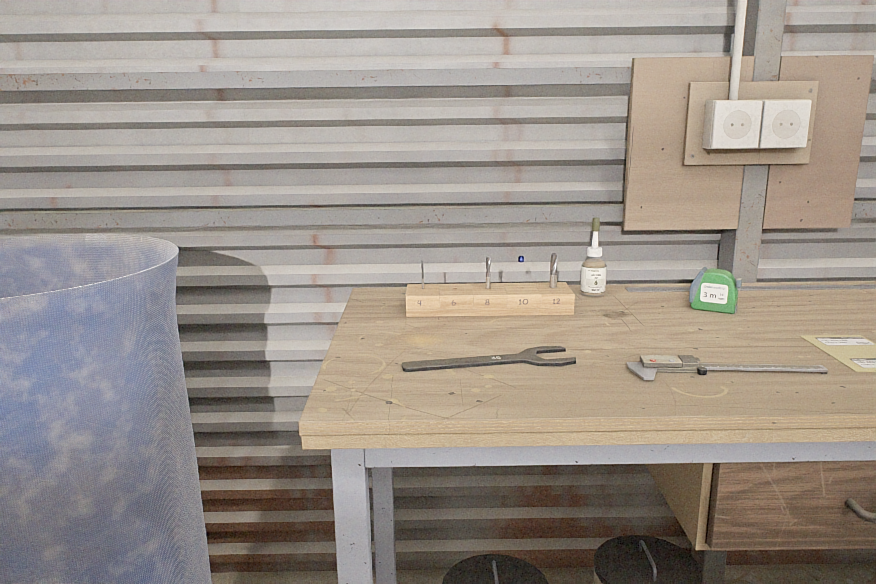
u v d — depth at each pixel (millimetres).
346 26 1366
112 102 1422
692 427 814
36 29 1364
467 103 1415
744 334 1087
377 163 1438
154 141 1443
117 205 1450
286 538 1681
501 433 816
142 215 1397
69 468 961
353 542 883
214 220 1401
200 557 1230
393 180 1465
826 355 995
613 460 857
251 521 1644
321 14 1371
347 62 1387
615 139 1447
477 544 1677
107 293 947
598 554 1237
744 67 1316
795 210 1386
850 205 1384
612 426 813
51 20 1362
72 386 944
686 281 1515
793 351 1012
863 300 1260
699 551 1616
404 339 1082
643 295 1308
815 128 1346
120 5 1376
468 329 1126
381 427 811
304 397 1587
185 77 1331
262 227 1485
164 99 1421
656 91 1326
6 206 1449
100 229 1483
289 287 1518
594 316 1186
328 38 1393
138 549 1045
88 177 1458
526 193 1451
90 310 935
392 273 1492
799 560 1706
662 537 1686
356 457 853
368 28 1368
